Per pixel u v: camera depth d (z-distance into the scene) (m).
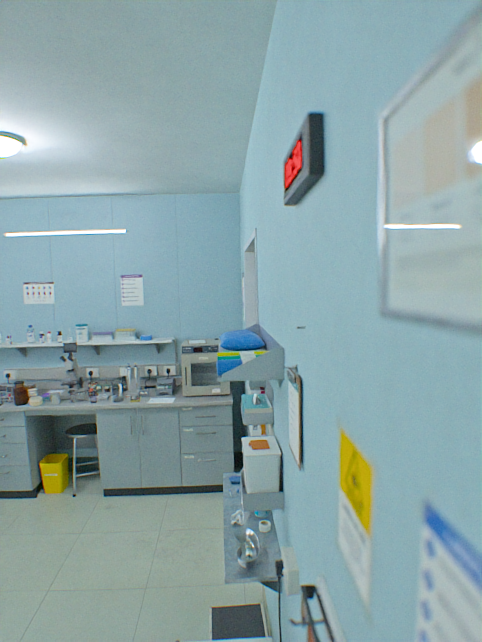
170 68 1.580
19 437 3.358
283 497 1.365
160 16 1.256
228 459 3.468
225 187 3.614
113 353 3.926
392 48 0.429
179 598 2.308
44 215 3.773
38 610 2.206
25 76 1.580
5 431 3.347
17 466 3.380
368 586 0.553
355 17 0.536
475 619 0.305
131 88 1.733
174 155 2.678
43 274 3.823
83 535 2.933
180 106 1.934
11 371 3.803
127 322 3.906
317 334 0.835
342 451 0.673
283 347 1.309
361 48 0.521
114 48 1.423
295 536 1.166
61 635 2.036
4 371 3.800
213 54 1.490
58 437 3.929
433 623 0.371
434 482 0.373
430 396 0.379
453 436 0.341
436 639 0.365
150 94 1.797
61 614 2.180
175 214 3.837
